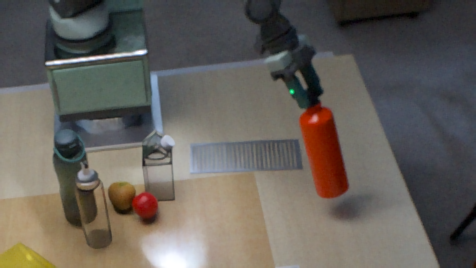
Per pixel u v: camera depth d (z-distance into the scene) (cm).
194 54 355.4
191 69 226.0
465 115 308.8
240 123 207.2
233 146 200.9
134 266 177.3
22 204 194.7
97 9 188.6
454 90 319.7
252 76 220.3
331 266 171.5
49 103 221.6
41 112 219.2
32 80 354.9
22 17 392.0
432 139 301.5
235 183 191.9
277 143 199.9
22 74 358.8
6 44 377.0
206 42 360.8
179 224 184.6
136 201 182.5
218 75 222.2
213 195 189.9
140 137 205.3
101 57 189.7
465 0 361.9
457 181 285.2
